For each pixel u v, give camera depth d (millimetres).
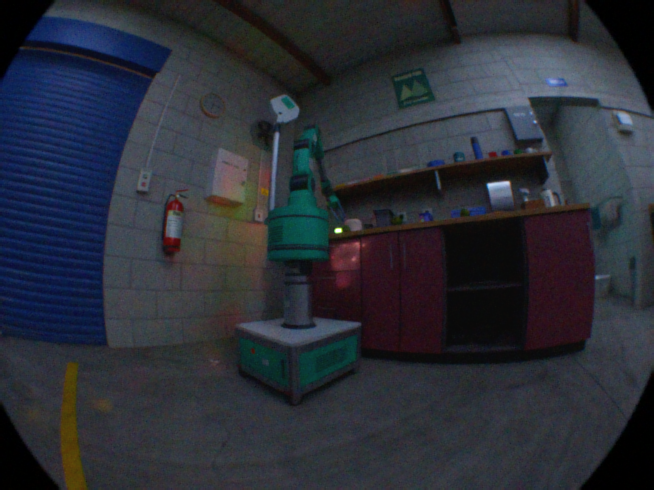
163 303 1485
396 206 2069
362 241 1580
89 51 679
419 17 1540
